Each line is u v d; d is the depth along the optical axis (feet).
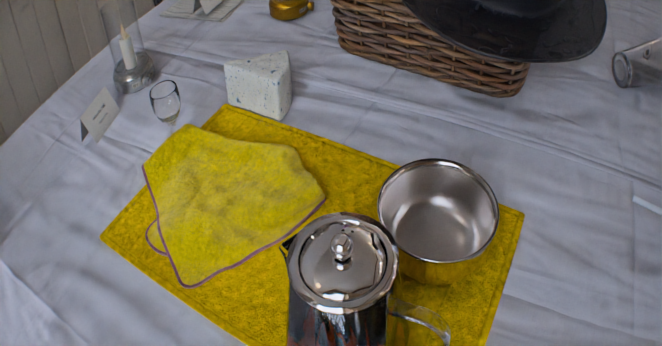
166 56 3.059
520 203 1.953
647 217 1.810
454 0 2.028
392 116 2.414
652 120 2.278
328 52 2.887
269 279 1.781
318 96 2.576
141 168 2.293
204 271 1.812
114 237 1.969
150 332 1.653
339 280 1.163
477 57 2.349
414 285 1.714
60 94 2.900
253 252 1.832
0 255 1.936
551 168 2.079
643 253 1.684
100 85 2.913
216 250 1.847
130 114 2.633
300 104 2.539
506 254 1.765
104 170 2.309
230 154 2.217
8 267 1.883
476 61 2.394
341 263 1.190
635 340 1.428
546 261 1.735
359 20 2.650
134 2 5.989
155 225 1.985
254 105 2.464
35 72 4.741
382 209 1.745
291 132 2.364
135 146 2.420
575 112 2.355
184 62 2.972
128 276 1.836
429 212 1.912
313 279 1.179
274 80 2.306
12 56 4.363
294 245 1.260
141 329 1.662
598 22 2.010
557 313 1.571
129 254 1.899
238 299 1.726
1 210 2.160
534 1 1.936
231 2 3.531
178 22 3.412
